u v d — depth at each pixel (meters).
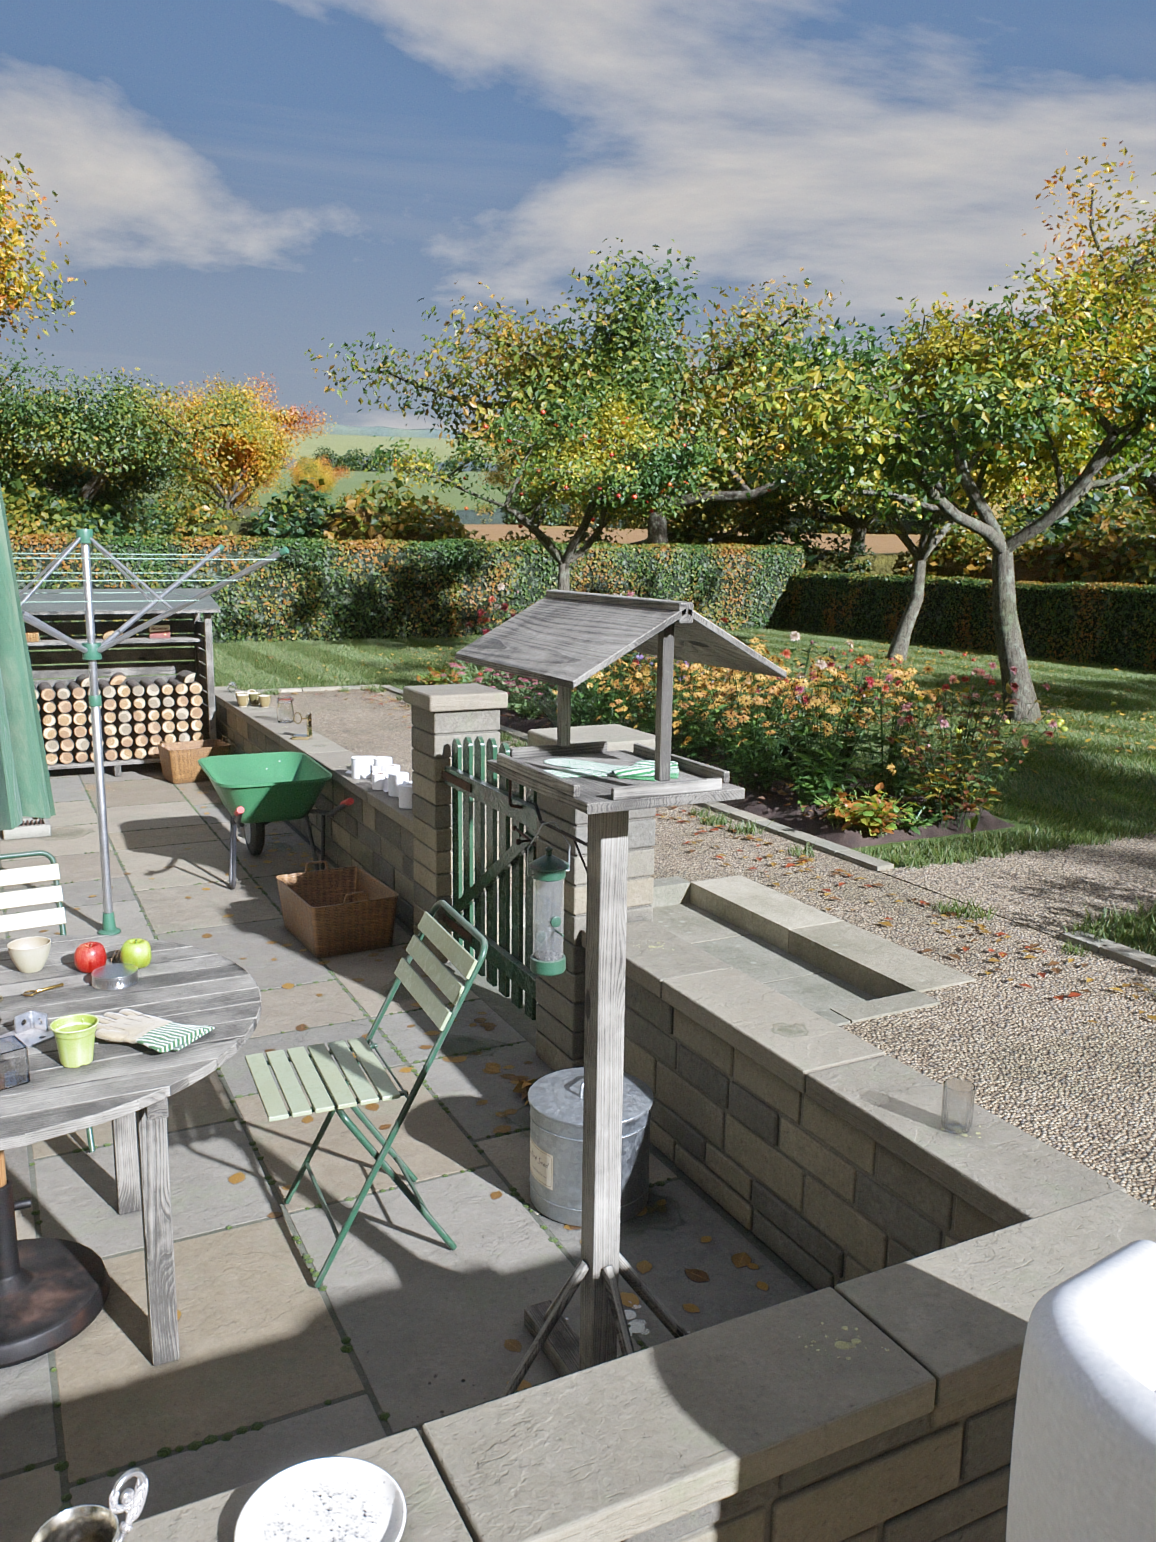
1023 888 5.975
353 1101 2.845
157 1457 2.341
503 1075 4.032
